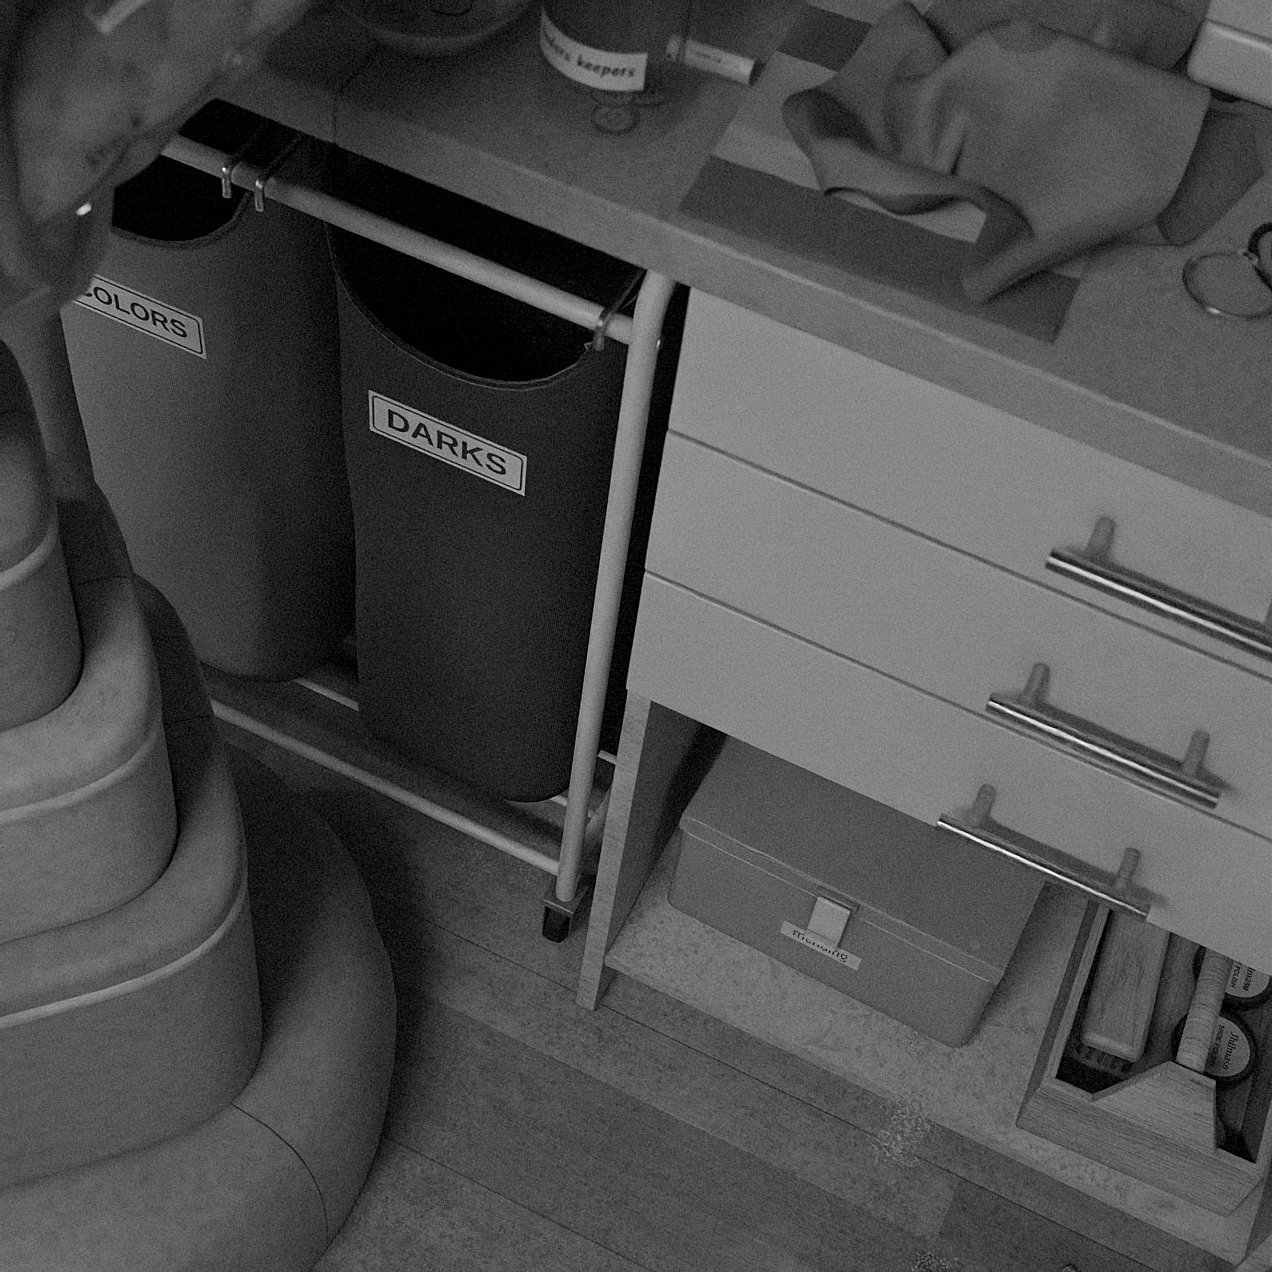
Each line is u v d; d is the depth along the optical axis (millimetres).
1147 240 998
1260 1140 1528
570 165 1011
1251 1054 1634
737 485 1135
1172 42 1055
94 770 1129
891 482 1079
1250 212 1043
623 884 1593
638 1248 1614
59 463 1249
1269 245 1028
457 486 1428
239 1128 1453
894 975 1598
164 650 1370
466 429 1371
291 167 1322
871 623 1170
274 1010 1513
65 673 1130
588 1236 1616
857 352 995
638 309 1177
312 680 1923
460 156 1018
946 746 1222
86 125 727
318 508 1646
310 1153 1474
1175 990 1686
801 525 1136
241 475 1562
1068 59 963
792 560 1161
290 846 1601
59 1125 1362
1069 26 1048
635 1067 1710
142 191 1615
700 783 1776
